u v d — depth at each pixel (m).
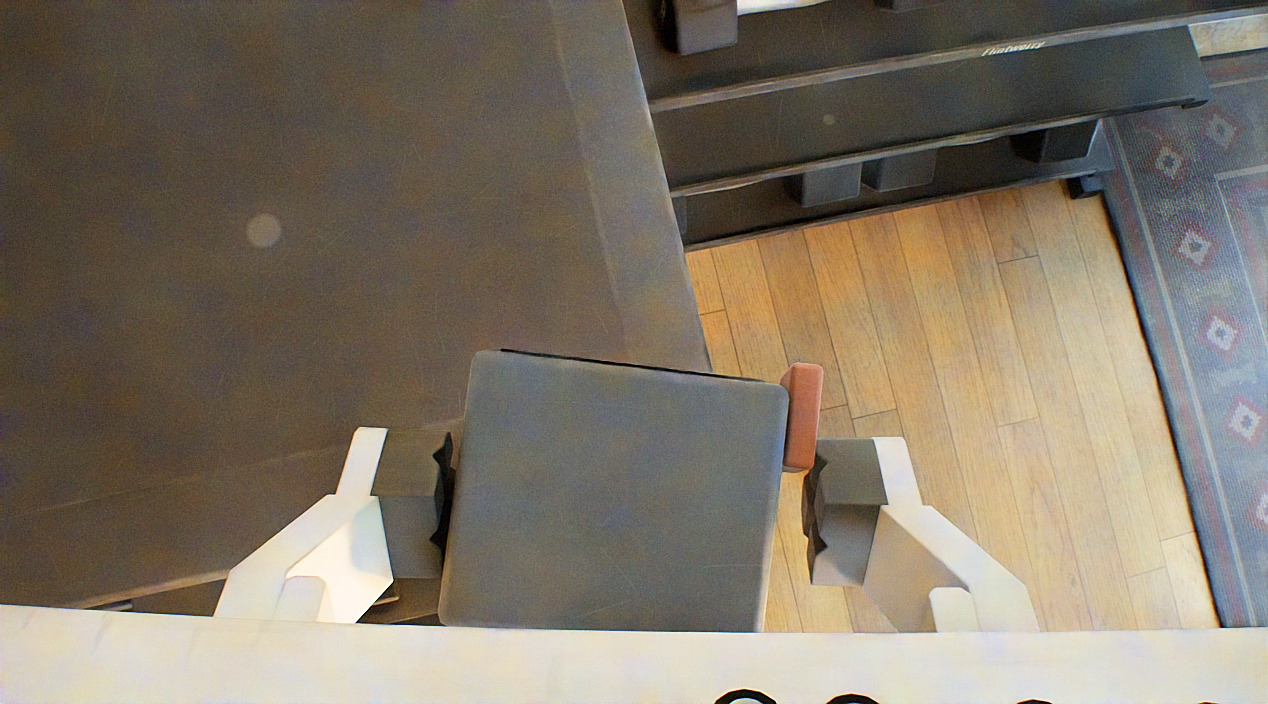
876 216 1.349
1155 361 1.341
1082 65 1.086
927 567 0.156
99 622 0.131
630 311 0.431
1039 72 1.081
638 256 0.435
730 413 0.167
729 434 0.166
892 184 1.224
